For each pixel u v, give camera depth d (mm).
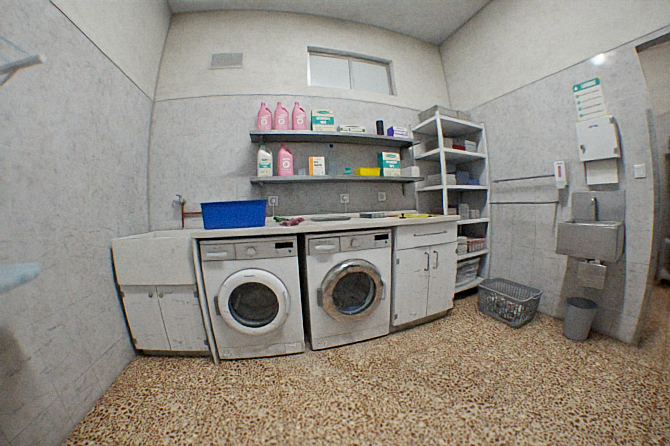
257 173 1686
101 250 958
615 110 729
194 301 1182
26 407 292
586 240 856
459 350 1192
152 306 1106
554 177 1271
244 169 1791
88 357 677
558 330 1056
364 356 1292
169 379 950
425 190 2198
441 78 2313
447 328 1489
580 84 912
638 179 662
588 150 915
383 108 2104
